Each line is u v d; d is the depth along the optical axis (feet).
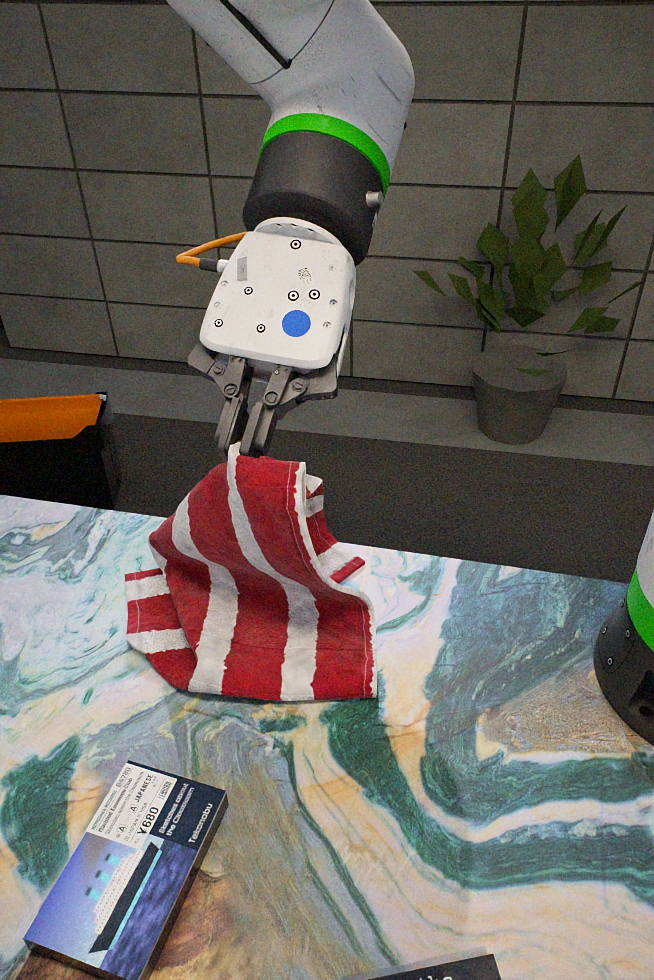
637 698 1.718
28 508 2.372
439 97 6.049
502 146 6.178
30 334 8.304
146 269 7.522
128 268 7.555
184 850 1.457
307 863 1.490
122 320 7.951
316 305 1.733
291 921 1.408
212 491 1.752
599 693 1.790
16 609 2.036
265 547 1.715
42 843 1.533
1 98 6.760
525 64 5.794
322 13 1.722
